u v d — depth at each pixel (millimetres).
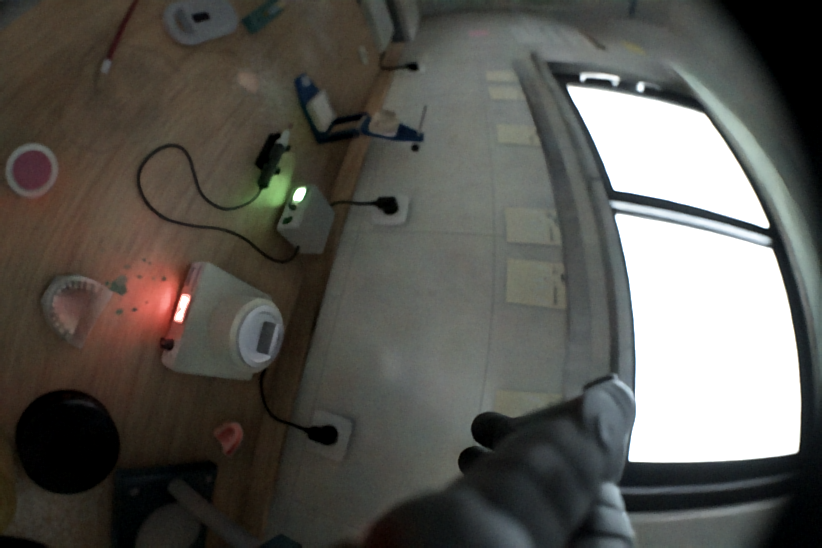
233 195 369
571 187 419
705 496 160
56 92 113
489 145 543
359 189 635
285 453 464
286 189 483
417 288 488
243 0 258
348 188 622
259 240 439
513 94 574
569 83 582
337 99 596
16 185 104
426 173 578
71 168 156
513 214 459
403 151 633
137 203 235
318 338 527
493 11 878
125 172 212
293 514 412
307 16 406
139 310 257
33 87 90
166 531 239
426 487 360
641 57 439
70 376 179
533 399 344
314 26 438
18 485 103
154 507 235
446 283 470
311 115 485
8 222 111
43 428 132
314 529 389
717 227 289
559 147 456
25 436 114
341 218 593
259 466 452
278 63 380
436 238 509
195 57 238
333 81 562
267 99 383
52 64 95
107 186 197
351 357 488
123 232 226
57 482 132
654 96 429
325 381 489
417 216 544
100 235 202
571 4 656
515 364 378
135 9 137
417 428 401
